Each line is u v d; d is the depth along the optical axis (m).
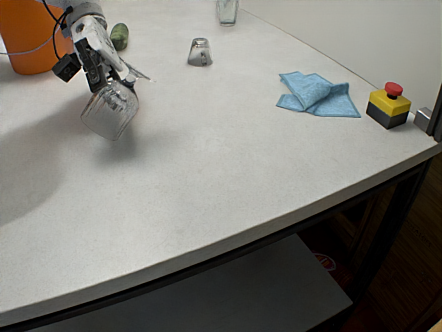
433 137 0.694
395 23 0.724
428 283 0.989
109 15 1.275
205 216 0.538
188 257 0.496
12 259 0.466
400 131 0.707
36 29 0.819
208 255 0.515
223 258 0.556
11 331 0.444
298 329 1.025
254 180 0.596
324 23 0.944
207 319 1.060
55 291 0.433
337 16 0.888
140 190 0.578
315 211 0.578
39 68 0.897
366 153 0.650
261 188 0.582
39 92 0.831
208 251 0.509
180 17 1.221
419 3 0.641
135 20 1.210
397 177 0.691
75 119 0.734
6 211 0.536
